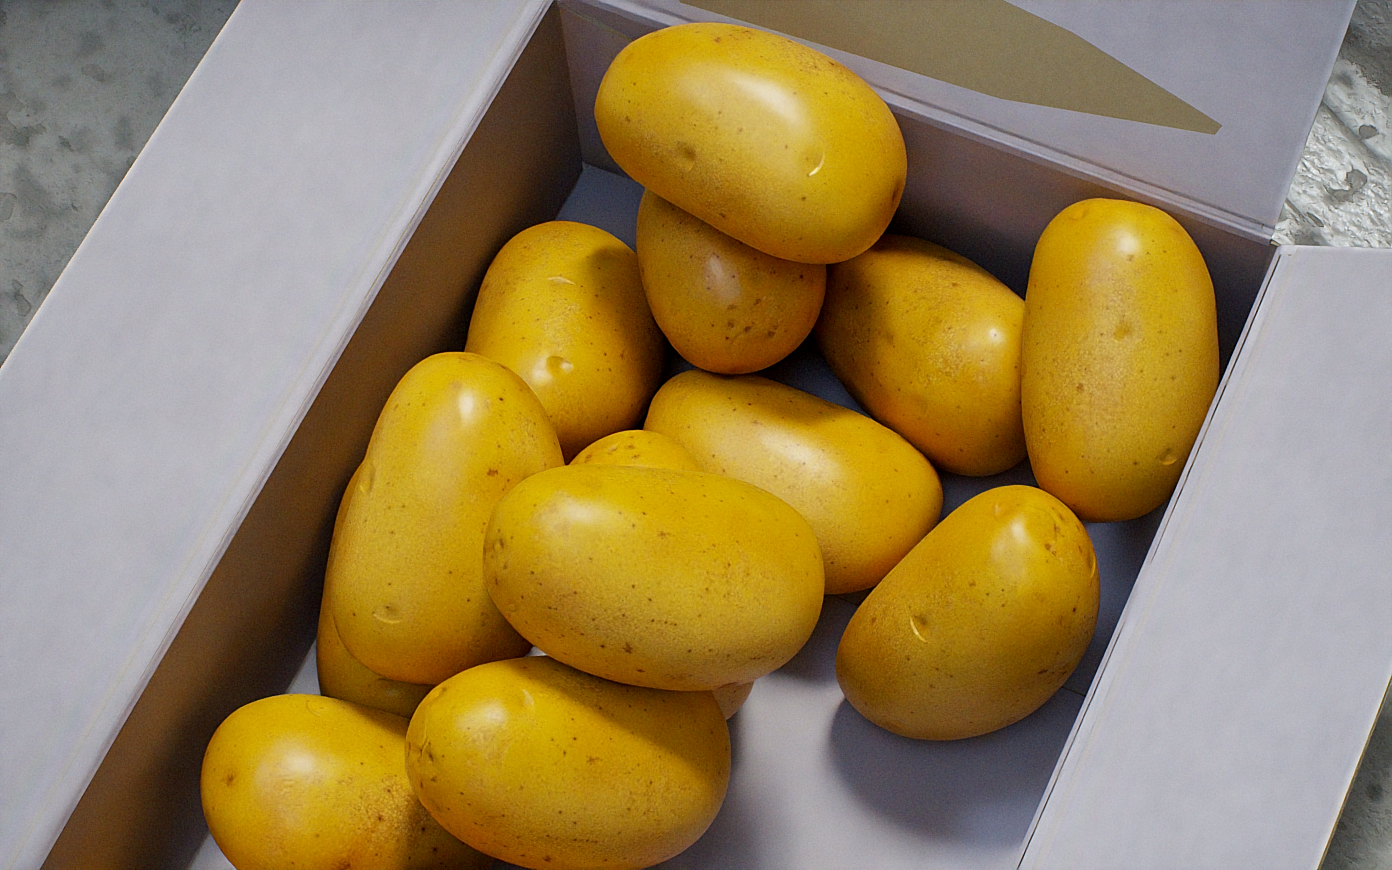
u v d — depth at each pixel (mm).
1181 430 757
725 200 764
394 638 733
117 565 726
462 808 702
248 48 772
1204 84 762
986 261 854
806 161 755
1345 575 687
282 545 782
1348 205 898
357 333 775
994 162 800
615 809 710
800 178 754
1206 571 712
